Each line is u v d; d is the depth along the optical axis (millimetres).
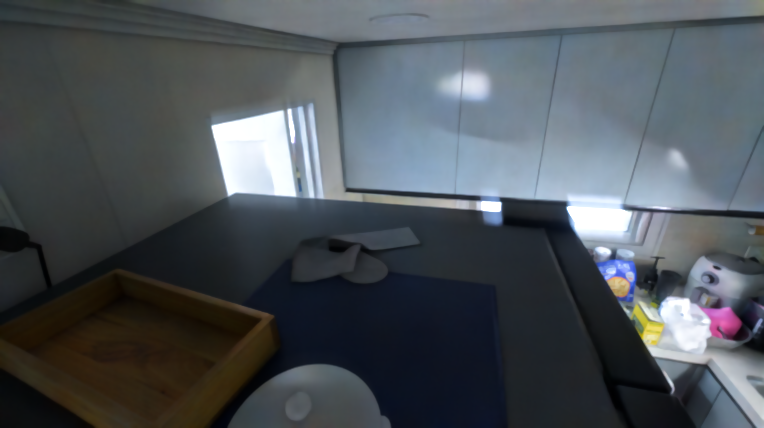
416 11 862
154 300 467
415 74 1614
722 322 1564
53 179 588
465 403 328
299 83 1389
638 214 1916
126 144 709
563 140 1552
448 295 486
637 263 2011
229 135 1677
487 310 453
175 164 831
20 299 557
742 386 1361
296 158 1656
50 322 421
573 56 1412
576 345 393
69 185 613
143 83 735
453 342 402
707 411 1517
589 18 1113
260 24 980
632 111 1433
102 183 668
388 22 994
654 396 331
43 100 566
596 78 1421
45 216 581
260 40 1100
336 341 410
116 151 690
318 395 262
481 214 756
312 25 1038
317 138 1593
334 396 263
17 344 394
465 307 460
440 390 342
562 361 372
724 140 1386
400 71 1627
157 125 775
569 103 1485
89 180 645
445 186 1800
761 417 1242
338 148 1854
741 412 1345
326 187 1736
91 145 643
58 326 429
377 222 735
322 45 1508
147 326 432
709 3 908
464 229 688
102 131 661
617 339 402
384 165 1849
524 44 1443
